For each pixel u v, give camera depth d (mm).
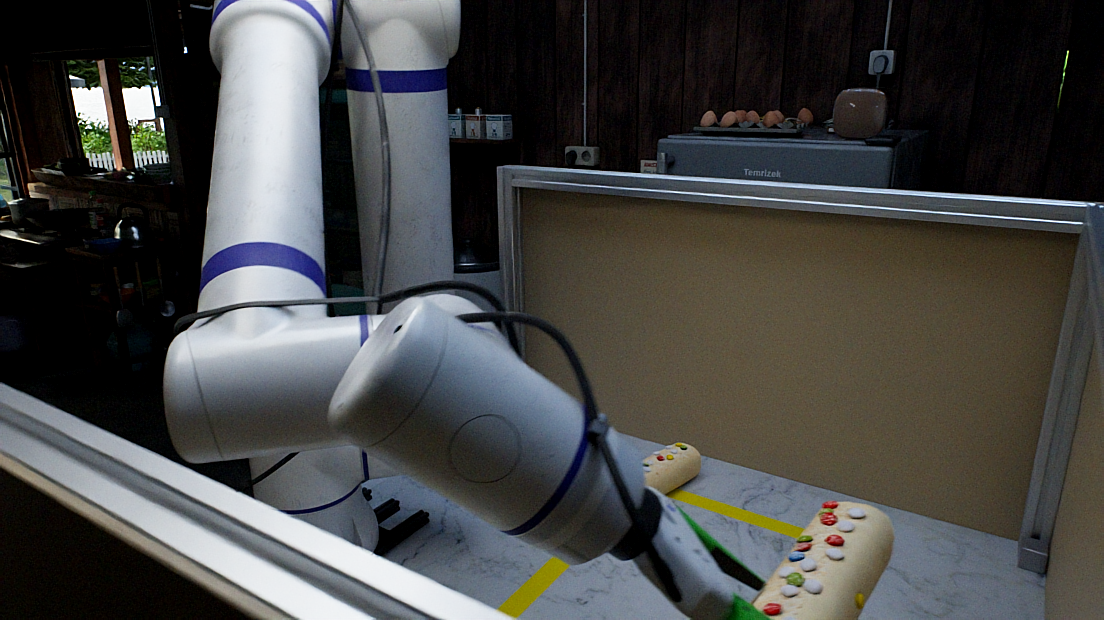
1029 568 1155
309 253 617
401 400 417
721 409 1470
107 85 5441
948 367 1222
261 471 1071
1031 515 1171
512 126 2835
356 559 272
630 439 1592
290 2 806
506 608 1081
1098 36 1838
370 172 966
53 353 4595
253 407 514
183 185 4091
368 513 1177
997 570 1157
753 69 2303
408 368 417
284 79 738
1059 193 1961
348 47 908
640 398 1569
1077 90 1887
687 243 1422
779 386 1392
